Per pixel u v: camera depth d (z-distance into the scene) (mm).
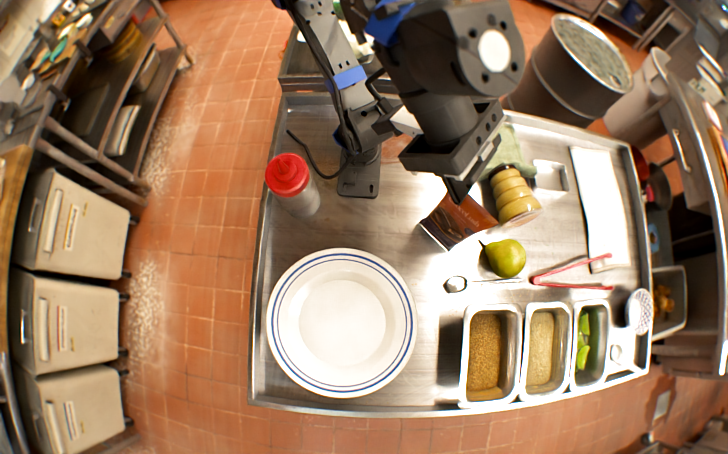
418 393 467
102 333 1011
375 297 449
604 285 513
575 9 1730
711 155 551
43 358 577
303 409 430
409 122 295
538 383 440
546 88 1031
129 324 1258
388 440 1185
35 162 893
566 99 992
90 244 968
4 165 472
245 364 1250
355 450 1170
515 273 461
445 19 131
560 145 581
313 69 594
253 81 1586
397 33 176
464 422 1207
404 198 542
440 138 253
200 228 1384
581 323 480
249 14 1746
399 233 528
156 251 1353
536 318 466
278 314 427
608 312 436
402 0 153
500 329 472
